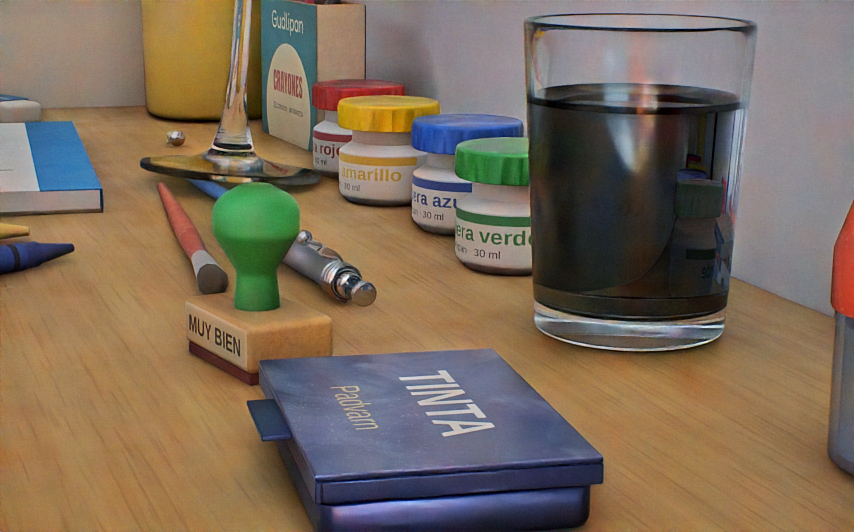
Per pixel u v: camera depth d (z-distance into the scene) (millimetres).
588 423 366
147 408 374
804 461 342
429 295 486
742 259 526
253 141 802
